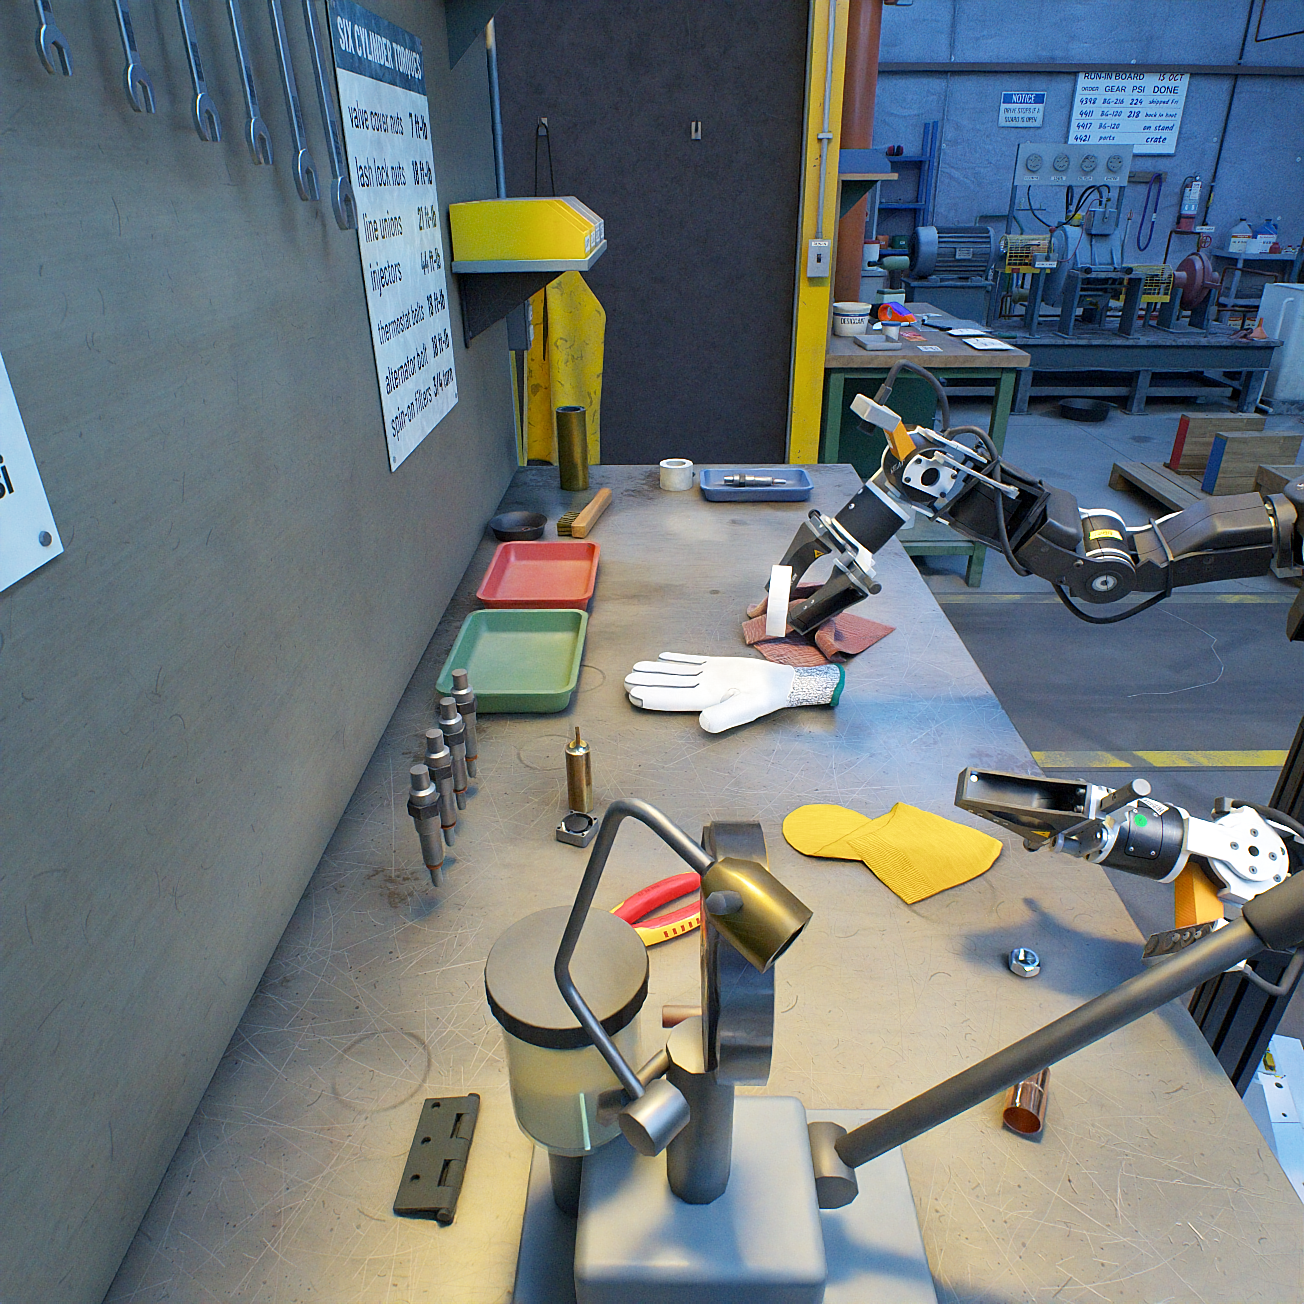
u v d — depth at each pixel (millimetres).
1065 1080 606
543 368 3280
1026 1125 575
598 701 1057
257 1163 561
